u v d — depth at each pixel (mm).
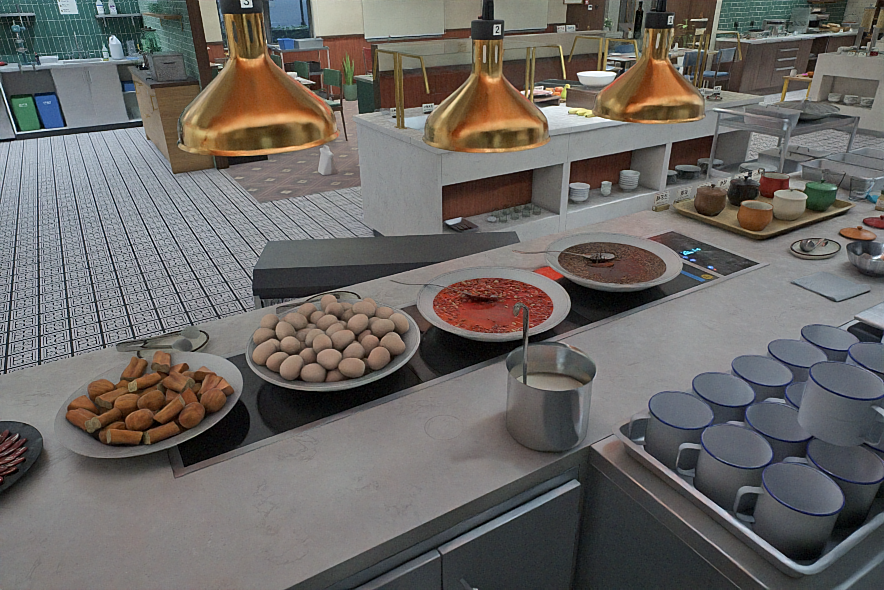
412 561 1035
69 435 1171
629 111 1581
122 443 1155
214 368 1378
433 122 1375
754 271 1891
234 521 1031
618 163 4723
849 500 966
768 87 10178
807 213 2345
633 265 1807
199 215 5203
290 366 1269
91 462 1167
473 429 1236
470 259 2009
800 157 4074
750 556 952
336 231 4806
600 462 1173
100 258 4392
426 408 1301
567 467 1180
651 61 1605
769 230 2191
